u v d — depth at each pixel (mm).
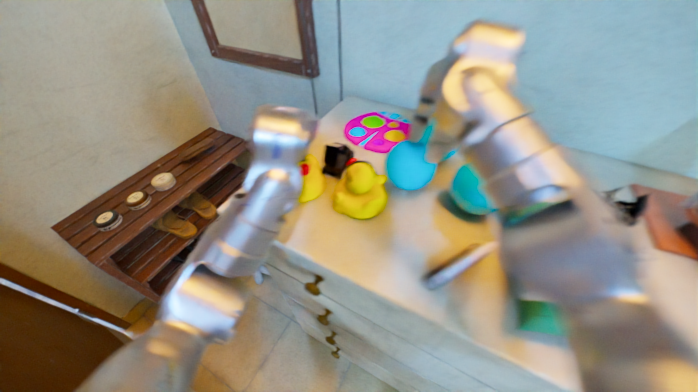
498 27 202
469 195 380
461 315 319
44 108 705
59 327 715
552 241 164
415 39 573
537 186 170
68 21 688
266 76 869
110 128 857
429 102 361
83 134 800
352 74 708
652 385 111
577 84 487
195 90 1070
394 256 378
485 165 195
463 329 308
